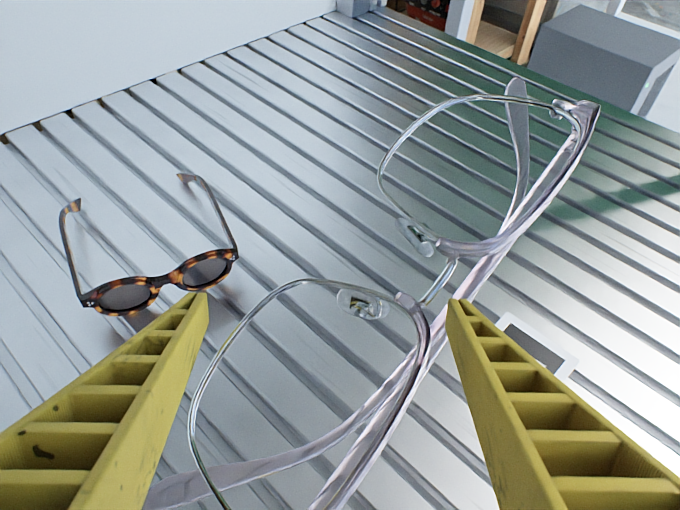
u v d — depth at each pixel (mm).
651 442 367
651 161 594
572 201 542
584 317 438
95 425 72
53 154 549
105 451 67
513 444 73
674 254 495
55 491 63
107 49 600
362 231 511
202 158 557
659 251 503
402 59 730
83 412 80
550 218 527
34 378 376
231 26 704
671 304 452
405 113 644
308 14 793
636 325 435
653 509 65
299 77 696
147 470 79
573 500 65
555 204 535
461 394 395
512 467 74
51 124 585
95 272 445
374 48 748
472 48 763
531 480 67
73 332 404
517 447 72
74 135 573
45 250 459
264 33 751
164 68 666
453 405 378
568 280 465
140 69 643
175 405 92
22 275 439
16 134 569
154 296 411
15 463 71
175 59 670
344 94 659
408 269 465
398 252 486
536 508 65
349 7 804
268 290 456
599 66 1452
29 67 551
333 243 488
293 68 697
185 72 678
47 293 427
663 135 631
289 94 668
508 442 75
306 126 614
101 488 63
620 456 73
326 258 469
